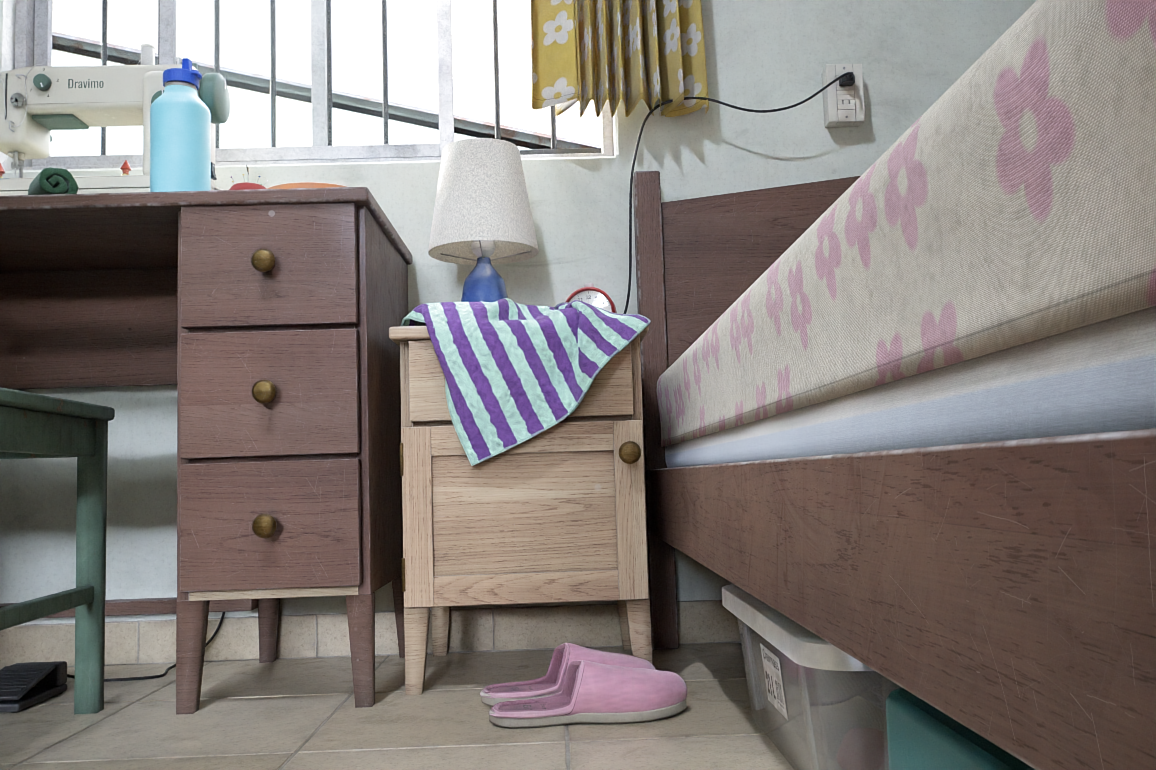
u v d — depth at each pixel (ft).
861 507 1.811
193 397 4.726
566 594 4.917
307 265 4.794
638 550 4.943
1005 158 1.338
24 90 5.480
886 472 1.667
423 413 4.979
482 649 6.083
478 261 5.846
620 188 6.379
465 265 6.313
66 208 4.774
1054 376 1.264
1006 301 1.369
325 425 4.728
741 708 4.420
